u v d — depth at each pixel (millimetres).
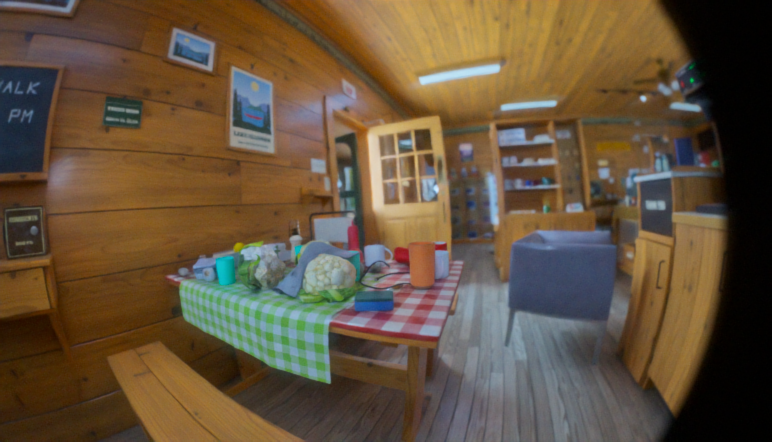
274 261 843
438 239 2862
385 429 911
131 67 910
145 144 1032
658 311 480
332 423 989
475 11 1878
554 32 1797
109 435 668
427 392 1059
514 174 2740
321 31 2413
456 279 767
